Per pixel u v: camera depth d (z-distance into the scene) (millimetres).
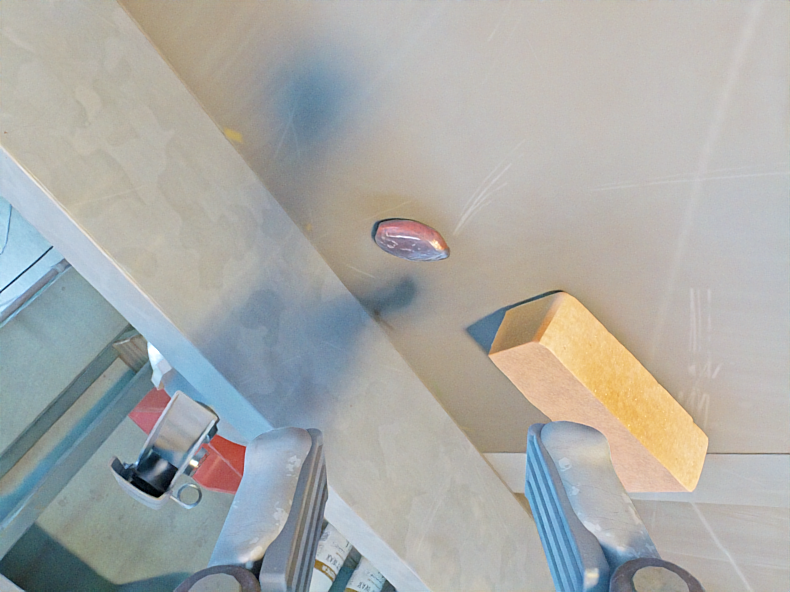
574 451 111
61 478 1205
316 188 257
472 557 320
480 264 244
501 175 213
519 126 198
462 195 226
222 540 97
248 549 94
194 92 251
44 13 218
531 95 189
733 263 196
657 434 234
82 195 217
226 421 702
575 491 103
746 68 159
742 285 200
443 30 188
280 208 273
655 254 207
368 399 290
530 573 349
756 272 195
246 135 255
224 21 221
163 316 231
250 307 255
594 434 116
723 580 314
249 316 254
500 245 234
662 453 233
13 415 1558
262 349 256
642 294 220
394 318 291
